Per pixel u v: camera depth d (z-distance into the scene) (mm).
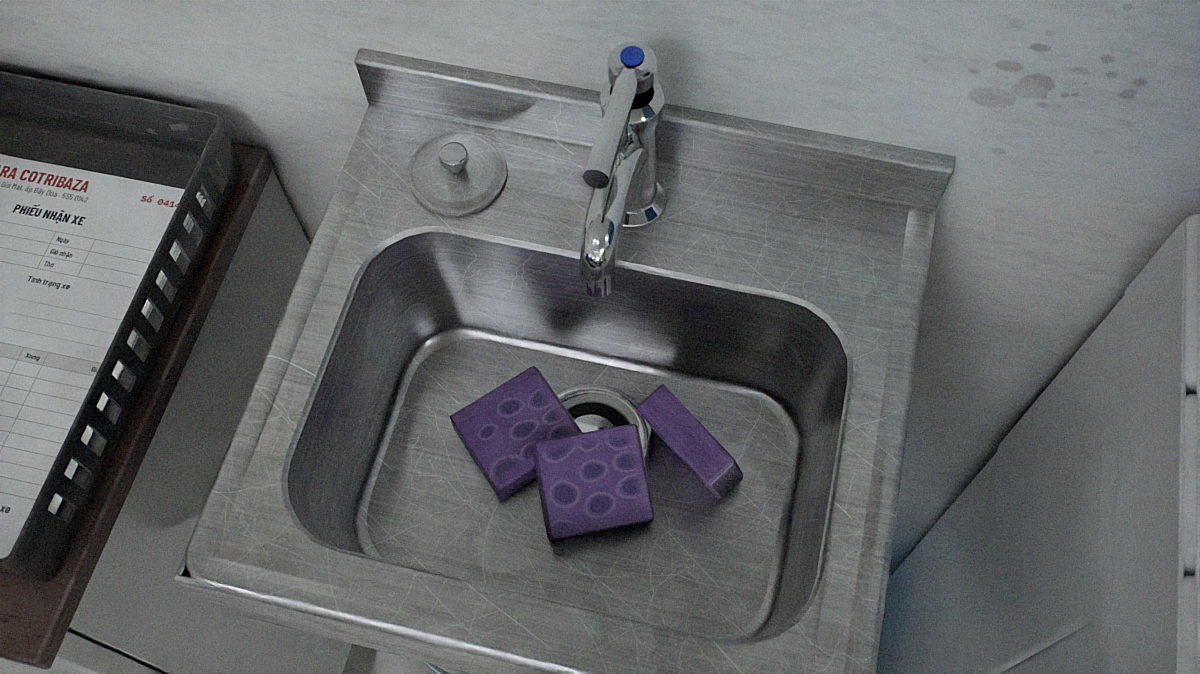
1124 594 616
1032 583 788
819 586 635
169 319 809
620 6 658
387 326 786
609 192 637
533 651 620
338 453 742
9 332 808
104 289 824
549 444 750
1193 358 600
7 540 741
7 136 891
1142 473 626
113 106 844
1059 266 787
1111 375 713
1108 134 657
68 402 784
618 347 820
